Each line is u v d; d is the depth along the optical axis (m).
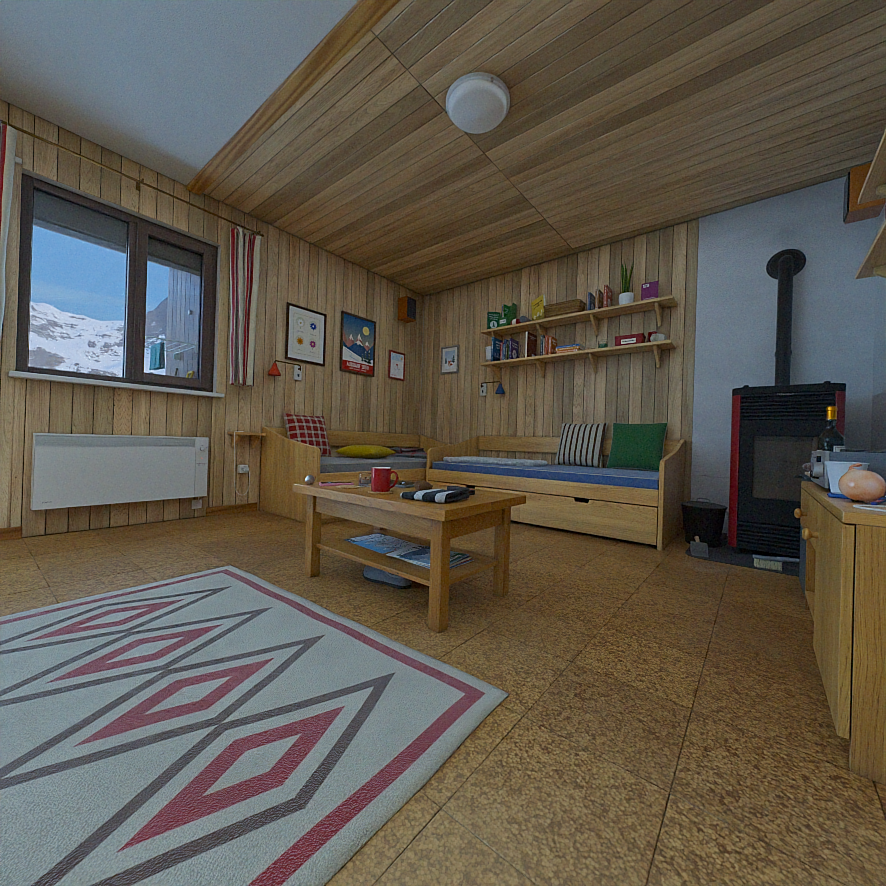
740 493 2.358
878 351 2.351
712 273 2.996
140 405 2.678
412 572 1.436
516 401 4.032
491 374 4.231
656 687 1.040
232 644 1.175
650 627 1.386
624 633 1.334
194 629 1.258
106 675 1.009
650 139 2.303
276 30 1.751
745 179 2.612
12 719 0.848
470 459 3.501
